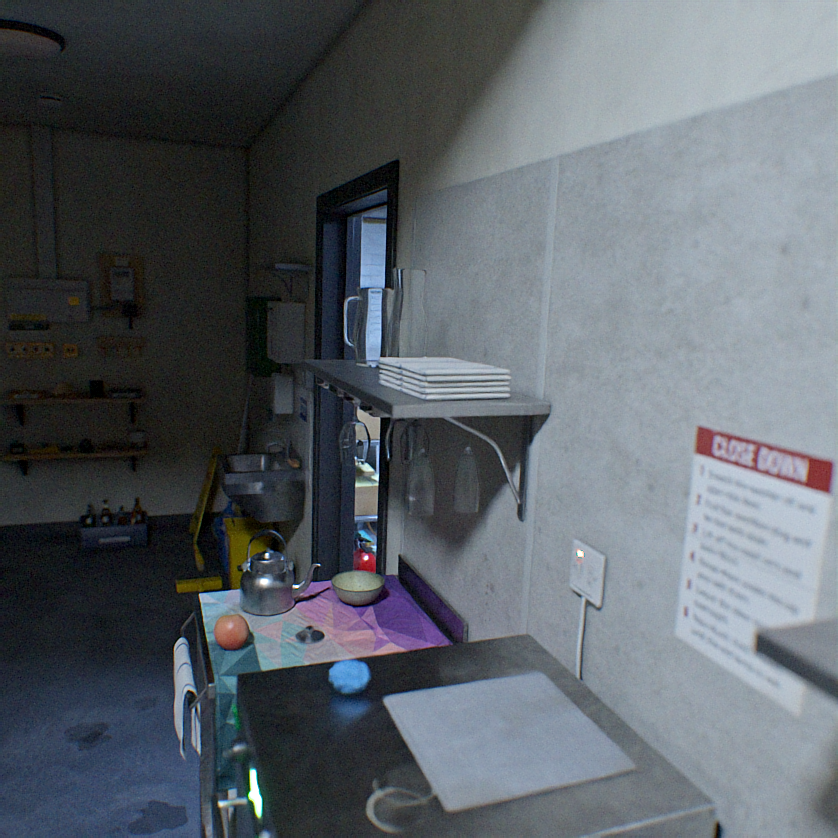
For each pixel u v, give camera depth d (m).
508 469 1.493
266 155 4.227
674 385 1.020
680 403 1.009
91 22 2.611
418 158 1.939
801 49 0.817
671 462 1.030
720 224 0.932
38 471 4.807
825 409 0.795
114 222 4.700
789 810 0.853
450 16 1.721
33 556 4.547
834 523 0.788
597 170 1.178
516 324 1.446
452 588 1.784
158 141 4.703
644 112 1.072
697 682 0.991
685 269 0.994
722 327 0.933
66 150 4.538
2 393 4.655
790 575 0.838
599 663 1.207
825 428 0.795
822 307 0.795
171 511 5.146
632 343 1.105
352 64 2.507
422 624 1.810
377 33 2.241
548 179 1.320
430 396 1.284
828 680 0.553
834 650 0.587
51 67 3.195
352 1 2.327
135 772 2.593
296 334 3.336
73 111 4.029
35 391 4.674
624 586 1.138
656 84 1.046
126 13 2.510
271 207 4.110
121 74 3.262
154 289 4.852
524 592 1.437
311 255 3.180
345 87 2.598
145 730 2.836
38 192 4.483
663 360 1.040
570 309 1.262
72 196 4.593
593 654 1.223
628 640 1.132
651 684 1.083
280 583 1.821
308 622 1.796
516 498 1.428
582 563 1.225
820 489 0.798
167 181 4.763
